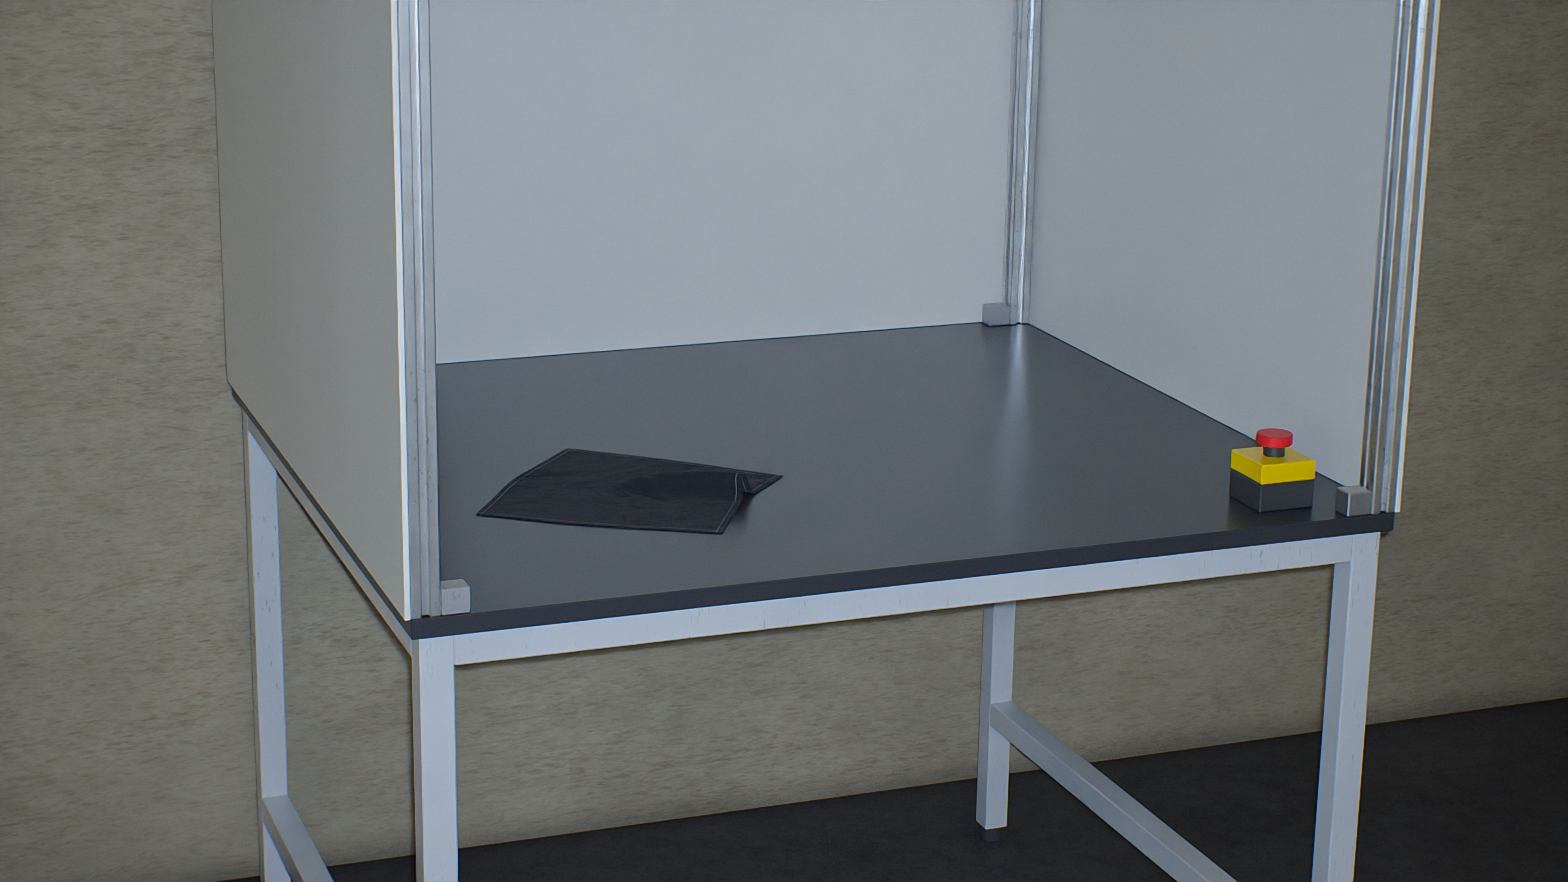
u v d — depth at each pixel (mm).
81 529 3709
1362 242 3084
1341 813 3163
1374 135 3044
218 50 3388
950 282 3865
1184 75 3425
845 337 3801
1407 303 3002
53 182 3578
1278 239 3250
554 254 3646
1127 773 4332
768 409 3439
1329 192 3139
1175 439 3337
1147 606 4335
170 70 3593
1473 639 4576
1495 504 4520
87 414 3671
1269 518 3041
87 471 3691
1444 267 4365
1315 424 3208
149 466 3719
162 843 3865
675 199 3687
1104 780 3748
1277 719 4479
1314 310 3190
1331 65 3113
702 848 4039
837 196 3770
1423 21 2920
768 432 3339
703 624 2810
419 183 2581
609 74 3609
